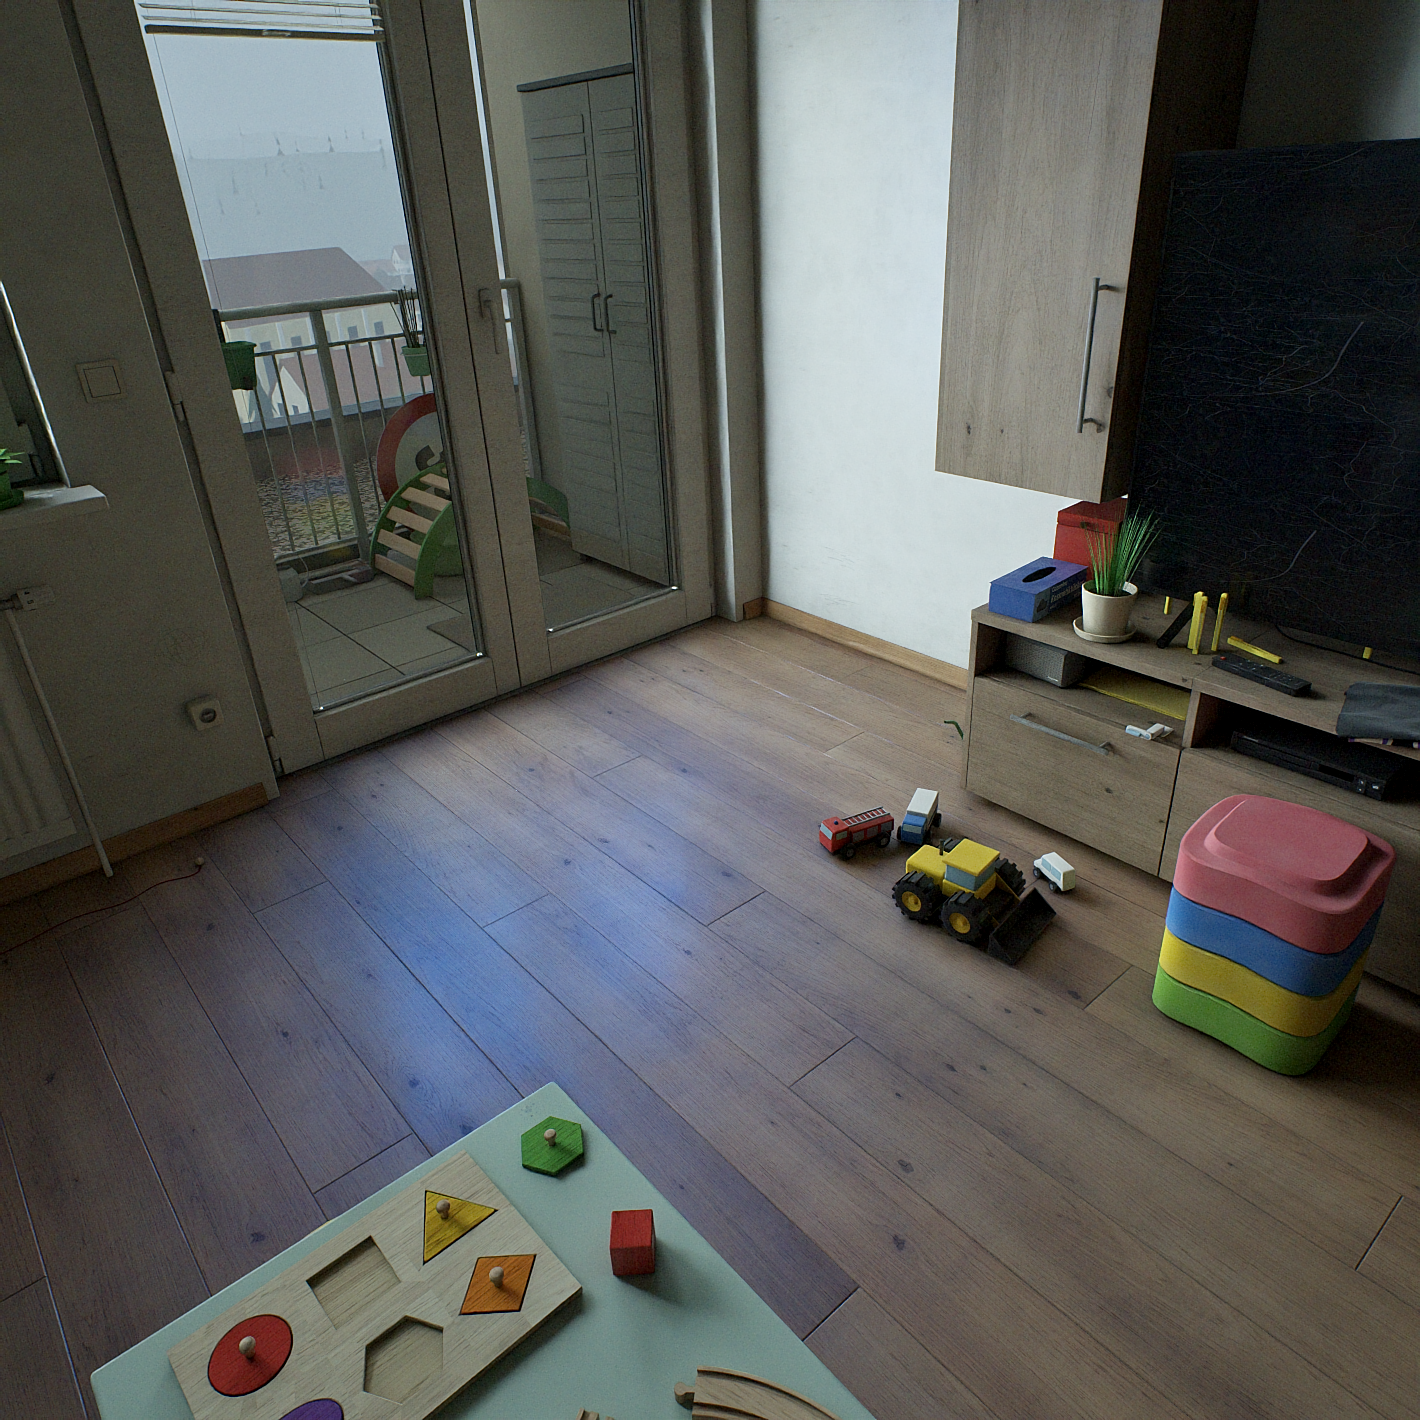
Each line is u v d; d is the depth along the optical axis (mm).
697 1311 920
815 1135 1664
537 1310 919
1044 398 2181
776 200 3015
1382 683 1851
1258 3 1953
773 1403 836
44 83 1942
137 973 2102
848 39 2655
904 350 2843
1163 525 2111
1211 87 1938
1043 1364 1329
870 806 2521
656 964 2049
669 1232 990
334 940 2165
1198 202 1860
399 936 2166
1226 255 1854
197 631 2439
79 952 2172
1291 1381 1296
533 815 2561
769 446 3382
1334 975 1629
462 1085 1795
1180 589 2129
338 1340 903
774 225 3053
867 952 2049
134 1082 1839
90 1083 1842
